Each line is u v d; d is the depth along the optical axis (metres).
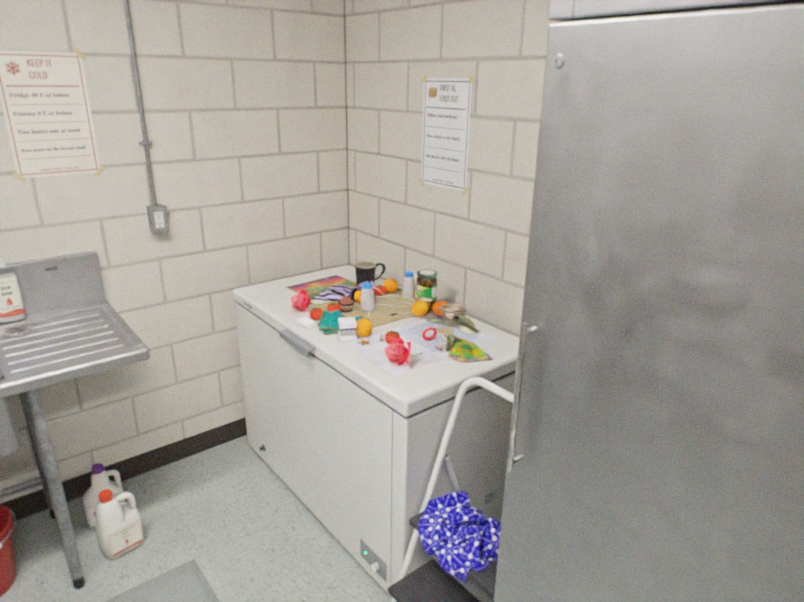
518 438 1.237
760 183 0.770
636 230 0.923
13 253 2.159
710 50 0.783
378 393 1.820
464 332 2.190
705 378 0.886
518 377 1.142
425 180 2.513
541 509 1.228
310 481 2.401
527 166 2.069
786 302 0.776
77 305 2.304
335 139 2.875
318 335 2.155
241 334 2.663
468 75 2.193
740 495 0.882
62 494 1.973
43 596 2.081
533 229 1.085
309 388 2.217
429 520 1.785
